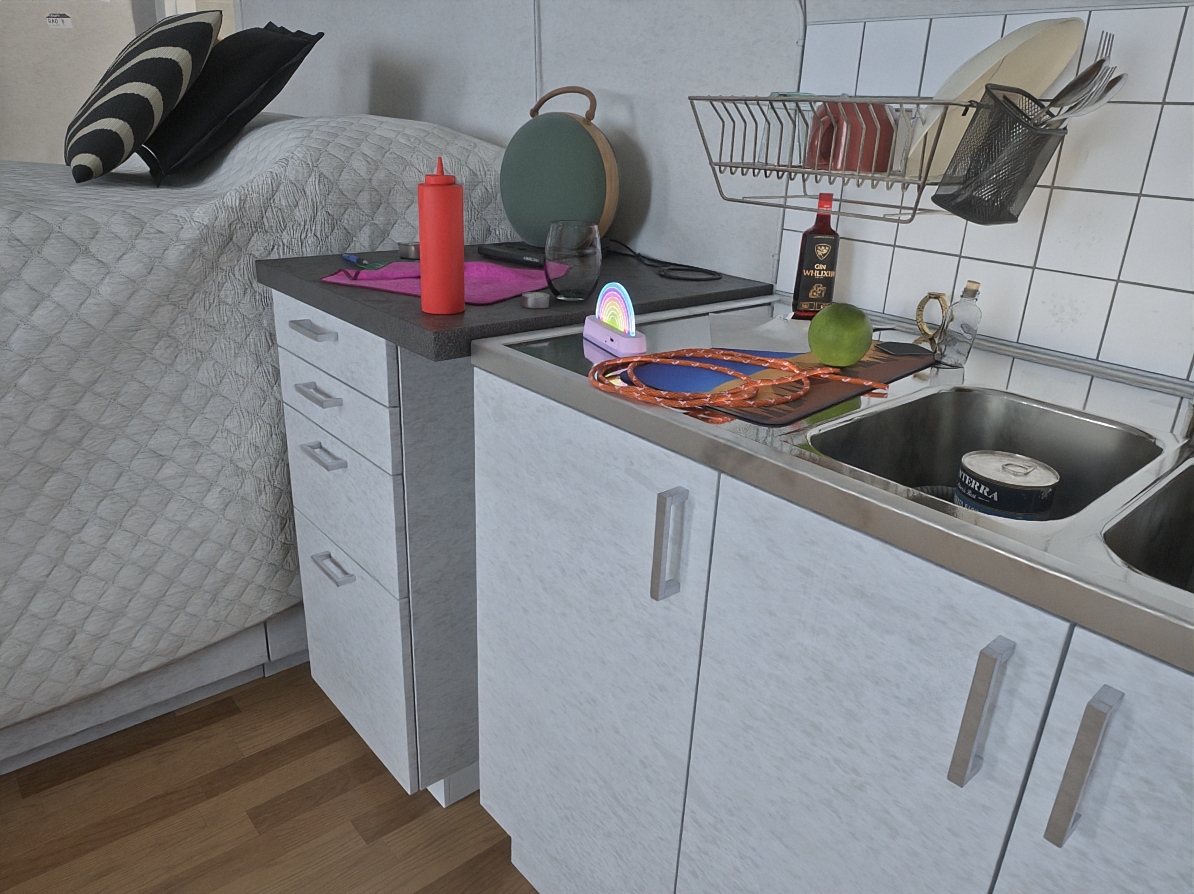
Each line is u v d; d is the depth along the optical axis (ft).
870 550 2.046
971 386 3.000
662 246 5.045
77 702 4.809
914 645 2.005
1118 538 2.011
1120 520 1.994
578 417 2.835
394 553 4.005
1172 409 2.836
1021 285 3.471
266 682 5.753
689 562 2.560
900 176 3.101
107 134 4.926
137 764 4.968
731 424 2.485
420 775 4.547
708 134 4.598
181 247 4.281
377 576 4.230
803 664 2.291
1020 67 3.101
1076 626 1.701
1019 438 2.929
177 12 11.301
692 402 2.570
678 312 3.898
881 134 3.301
